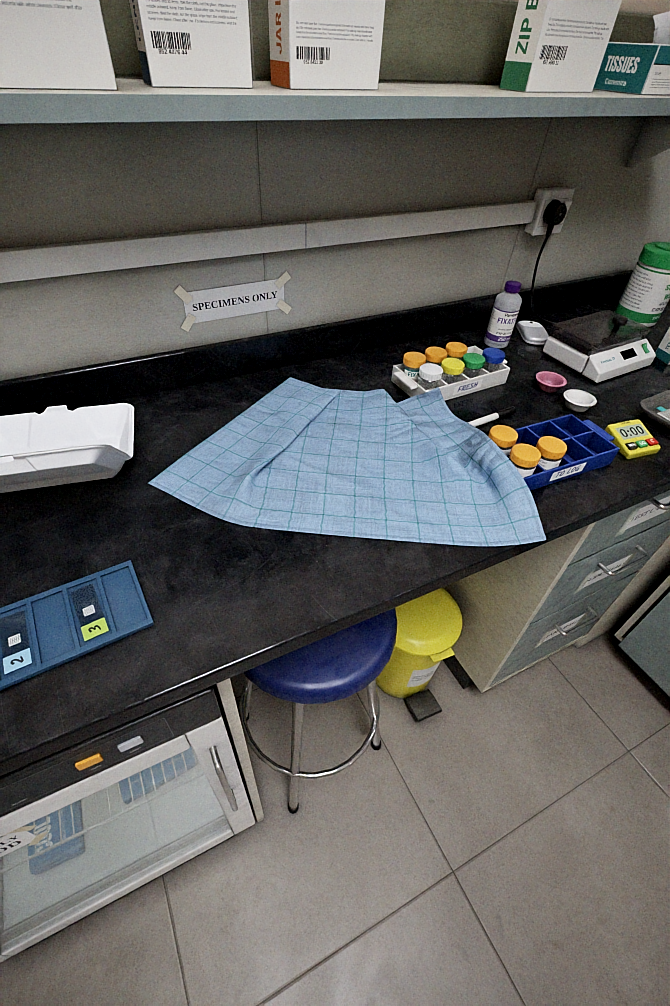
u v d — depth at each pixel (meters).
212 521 0.662
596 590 1.137
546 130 0.914
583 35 0.703
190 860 1.080
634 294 1.153
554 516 0.696
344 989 0.944
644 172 1.090
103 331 0.795
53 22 0.444
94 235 0.702
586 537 0.854
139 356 0.843
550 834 1.144
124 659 0.514
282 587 0.588
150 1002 0.921
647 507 0.896
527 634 1.118
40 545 0.620
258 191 0.761
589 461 0.751
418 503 0.702
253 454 0.766
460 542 0.651
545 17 0.657
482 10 0.736
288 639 0.539
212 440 0.791
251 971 0.957
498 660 1.182
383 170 0.827
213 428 0.817
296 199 0.795
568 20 0.677
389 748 1.268
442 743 1.282
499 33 0.767
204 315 0.852
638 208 1.155
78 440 0.768
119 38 0.583
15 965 0.950
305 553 0.628
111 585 0.576
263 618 0.556
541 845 1.127
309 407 0.853
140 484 0.710
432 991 0.947
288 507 0.686
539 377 0.954
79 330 0.777
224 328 0.886
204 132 0.681
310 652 0.795
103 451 0.545
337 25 0.565
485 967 0.974
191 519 0.664
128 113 0.481
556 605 1.064
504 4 0.744
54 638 0.523
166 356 0.852
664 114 0.770
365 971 0.963
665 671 1.300
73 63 0.466
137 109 0.482
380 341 1.045
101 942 0.978
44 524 0.646
